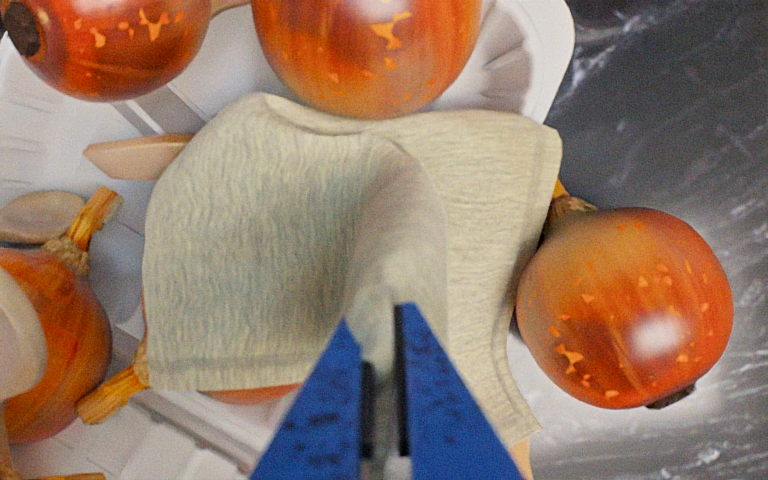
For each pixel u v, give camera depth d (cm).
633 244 18.9
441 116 20.3
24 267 20.4
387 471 26.7
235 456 22.9
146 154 20.8
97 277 25.2
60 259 22.1
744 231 25.1
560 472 26.3
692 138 24.9
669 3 24.5
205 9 20.1
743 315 25.4
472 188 21.1
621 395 19.2
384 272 11.5
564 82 25.0
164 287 18.1
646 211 20.3
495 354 25.0
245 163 18.8
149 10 17.9
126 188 26.1
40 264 21.1
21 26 17.4
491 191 21.1
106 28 17.5
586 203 22.9
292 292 19.0
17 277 19.9
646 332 18.0
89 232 23.1
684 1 24.5
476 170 20.7
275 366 18.7
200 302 18.0
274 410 23.7
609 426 26.0
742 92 24.7
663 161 25.1
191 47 20.4
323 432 8.5
